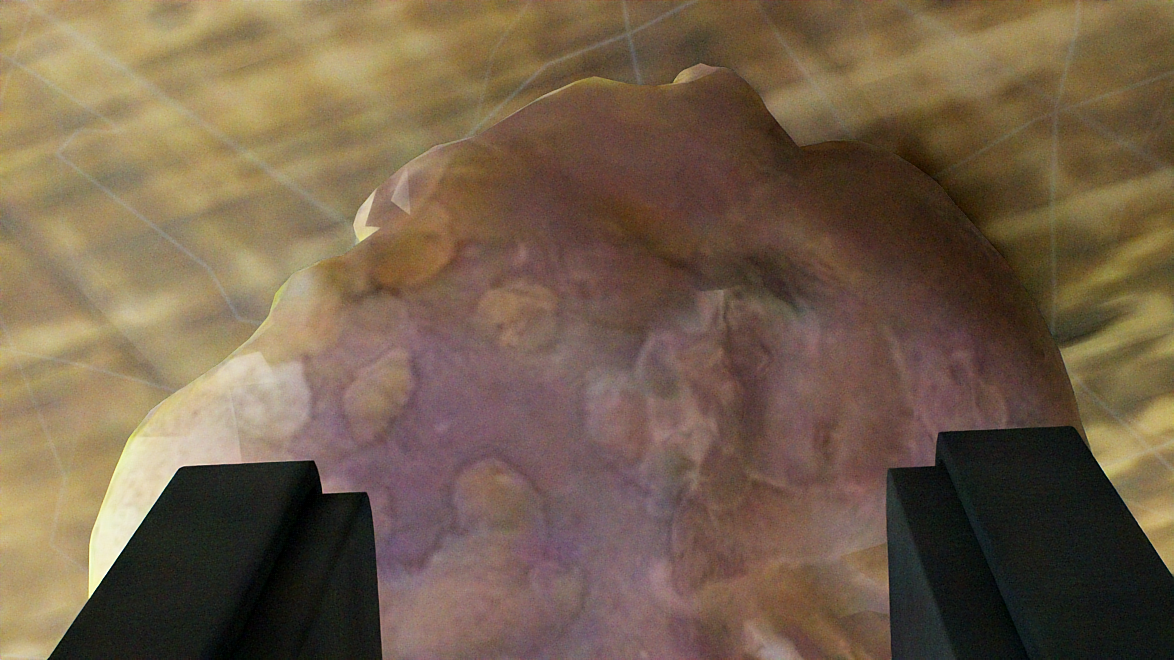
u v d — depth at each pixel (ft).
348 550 0.367
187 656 0.302
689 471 0.491
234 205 0.588
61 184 0.589
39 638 0.632
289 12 0.571
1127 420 0.593
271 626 0.327
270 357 0.489
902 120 0.571
